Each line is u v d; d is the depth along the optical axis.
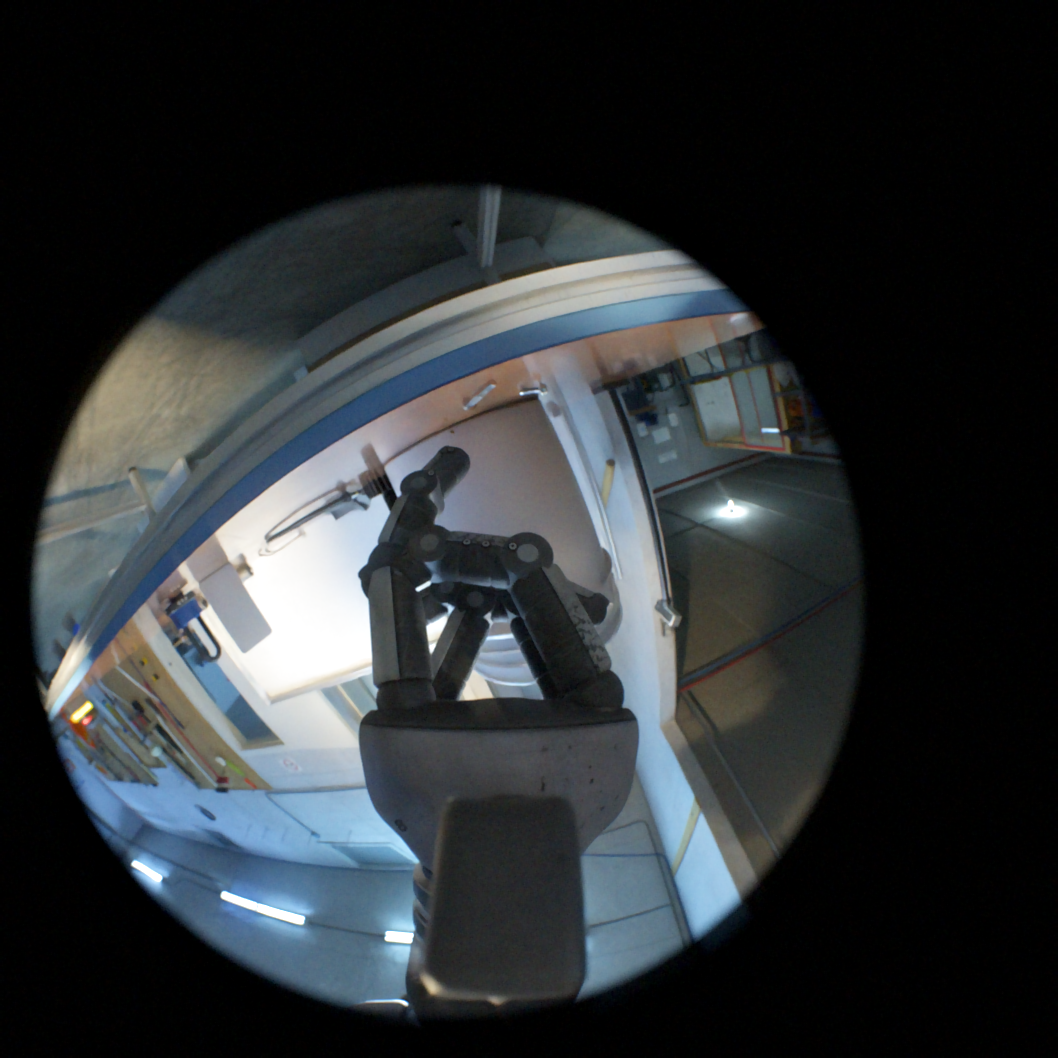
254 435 0.172
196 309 0.461
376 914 2.876
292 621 1.226
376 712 0.091
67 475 0.591
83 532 0.966
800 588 2.026
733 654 1.946
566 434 0.887
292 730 2.013
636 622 1.922
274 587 1.165
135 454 0.855
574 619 0.093
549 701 0.090
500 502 0.368
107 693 2.501
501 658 0.475
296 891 3.418
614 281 0.122
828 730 1.053
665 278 0.114
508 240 0.696
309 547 1.089
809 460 3.796
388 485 0.648
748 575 2.645
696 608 2.759
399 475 0.407
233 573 0.472
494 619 0.144
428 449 0.357
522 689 3.265
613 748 0.073
